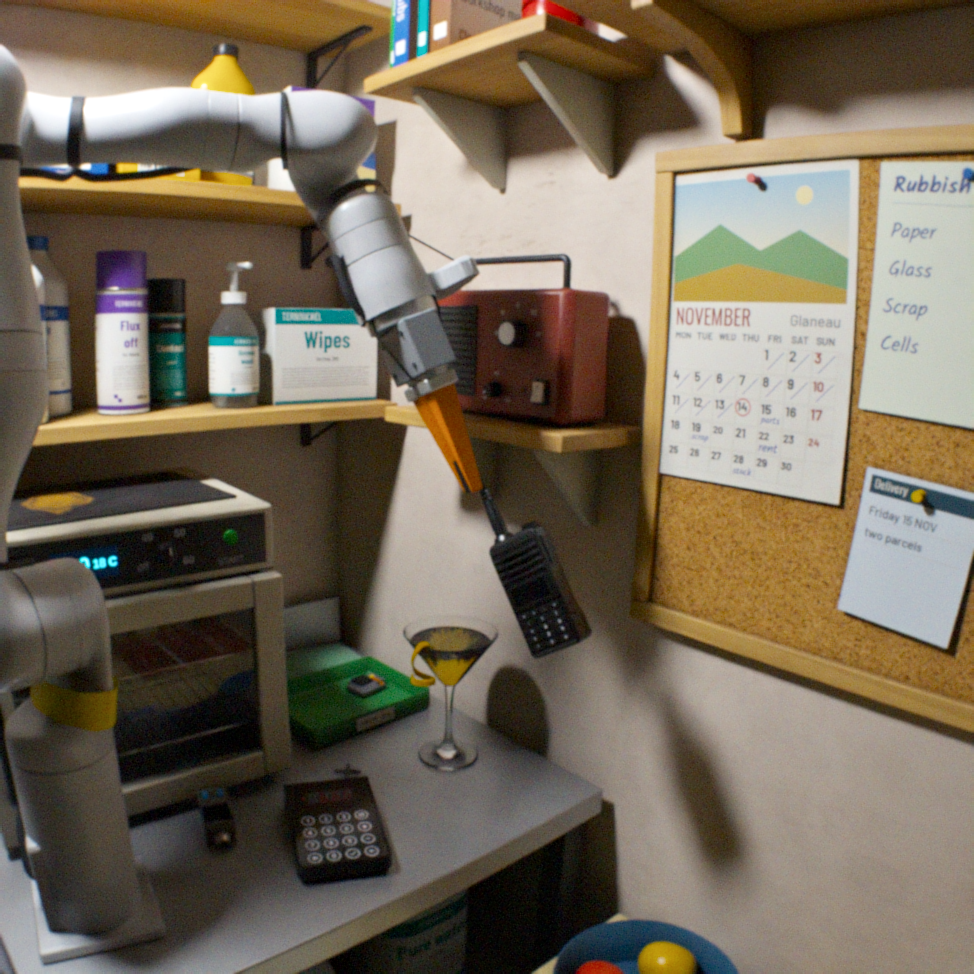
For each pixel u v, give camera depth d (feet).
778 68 2.118
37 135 1.895
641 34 2.220
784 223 2.158
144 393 3.017
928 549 1.940
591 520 2.877
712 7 1.955
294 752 3.146
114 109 1.922
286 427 4.011
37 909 2.015
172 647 3.494
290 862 2.441
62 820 1.864
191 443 3.678
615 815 2.992
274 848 2.509
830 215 2.045
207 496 2.798
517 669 3.342
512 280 3.097
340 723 3.237
